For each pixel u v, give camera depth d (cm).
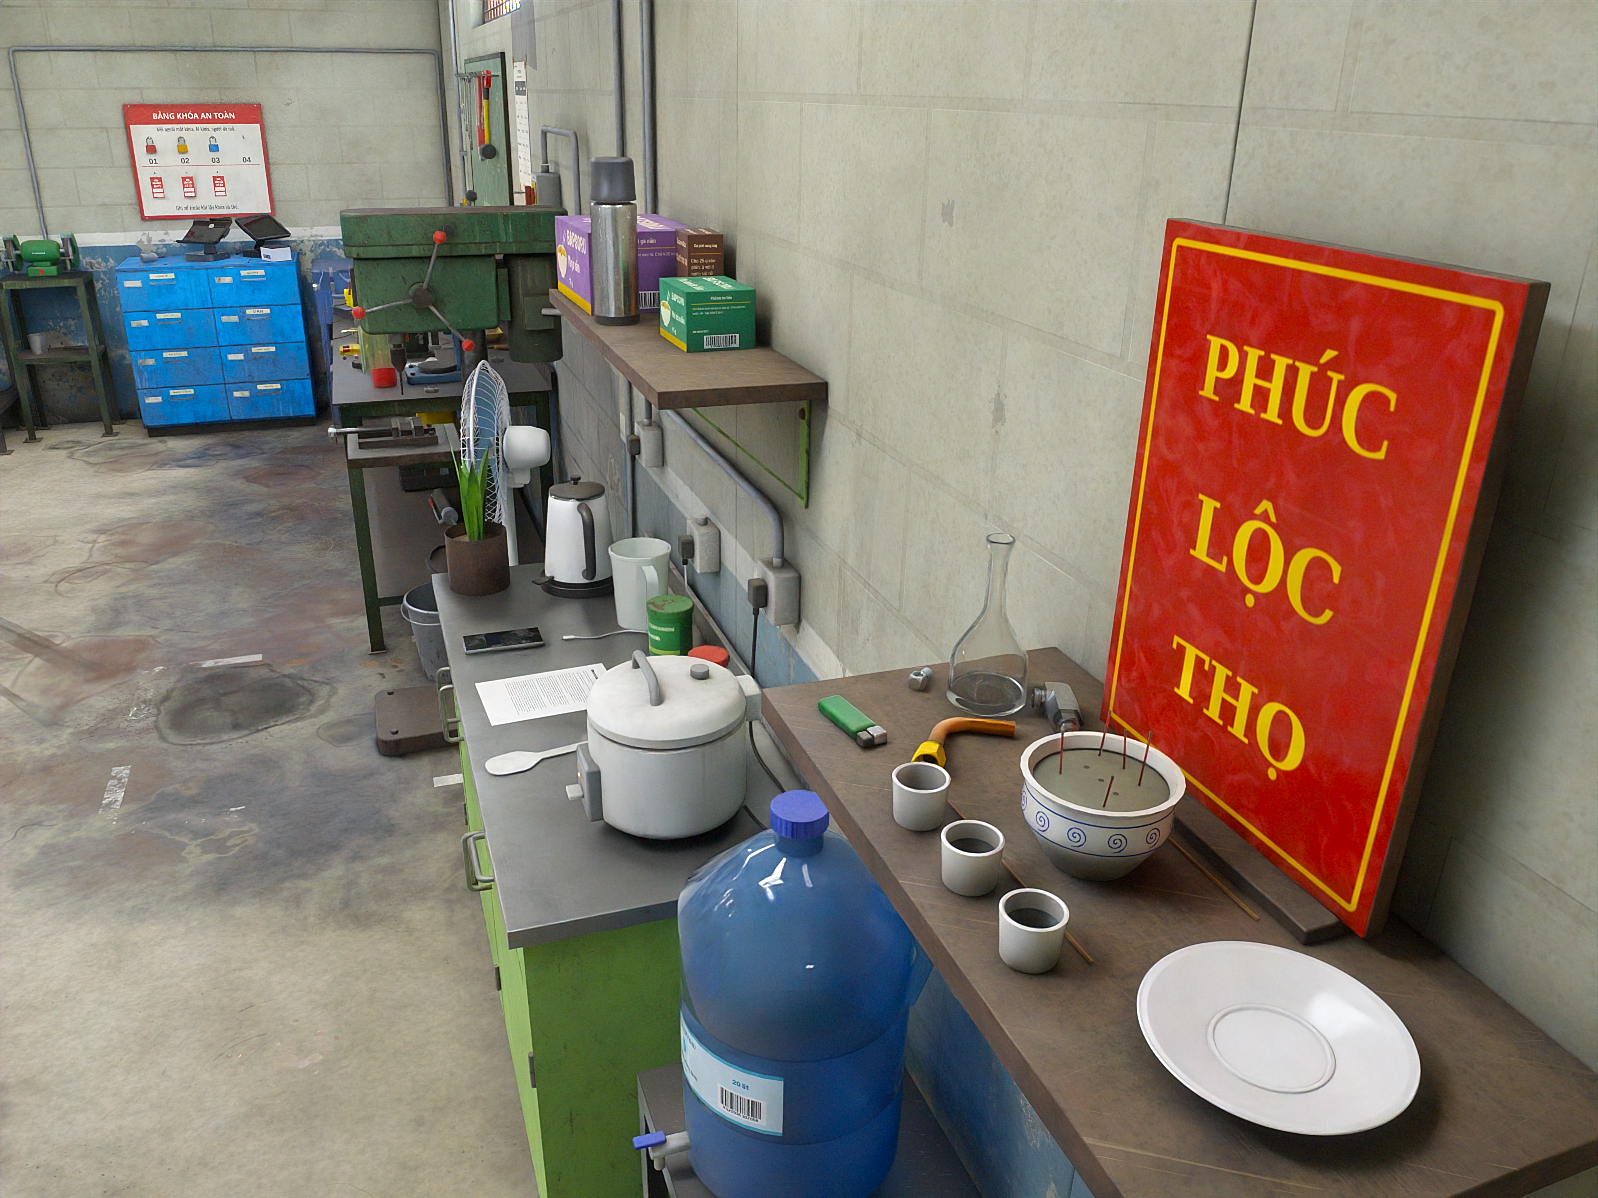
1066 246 105.4
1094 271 101.9
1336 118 74.8
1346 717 72.5
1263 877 79.1
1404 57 69.2
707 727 164.4
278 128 655.4
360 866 297.8
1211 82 85.2
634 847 171.8
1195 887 80.0
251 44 635.4
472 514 251.6
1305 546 74.1
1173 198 90.9
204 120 640.3
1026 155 109.7
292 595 453.9
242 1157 214.9
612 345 183.2
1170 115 89.9
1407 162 70.1
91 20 606.0
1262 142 81.2
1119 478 102.1
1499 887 69.9
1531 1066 65.0
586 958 162.2
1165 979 68.9
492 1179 212.6
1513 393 59.7
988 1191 144.5
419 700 367.4
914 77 128.9
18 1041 238.8
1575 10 58.9
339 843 306.5
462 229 305.4
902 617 149.3
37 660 398.1
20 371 626.4
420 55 665.7
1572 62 59.5
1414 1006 69.5
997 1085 138.8
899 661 151.8
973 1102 145.8
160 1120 221.9
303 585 463.1
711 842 173.4
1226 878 81.0
